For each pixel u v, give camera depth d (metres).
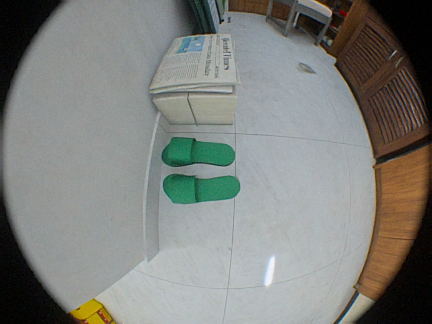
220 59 0.295
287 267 0.296
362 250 0.230
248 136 0.436
